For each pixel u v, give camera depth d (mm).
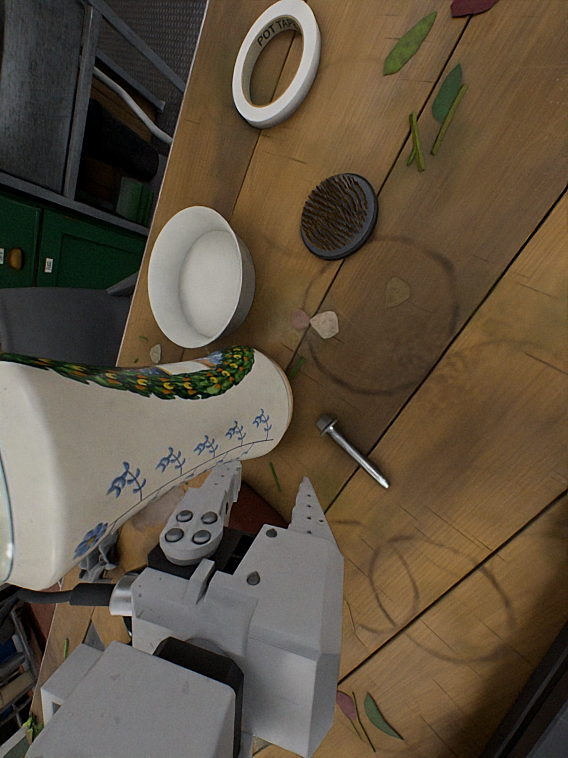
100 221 1378
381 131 247
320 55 269
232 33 318
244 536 108
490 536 234
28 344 947
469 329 228
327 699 71
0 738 4561
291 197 299
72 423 134
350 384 285
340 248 266
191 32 1473
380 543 285
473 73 210
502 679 240
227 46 323
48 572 130
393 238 251
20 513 119
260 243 326
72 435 131
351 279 274
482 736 253
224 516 124
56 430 126
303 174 290
